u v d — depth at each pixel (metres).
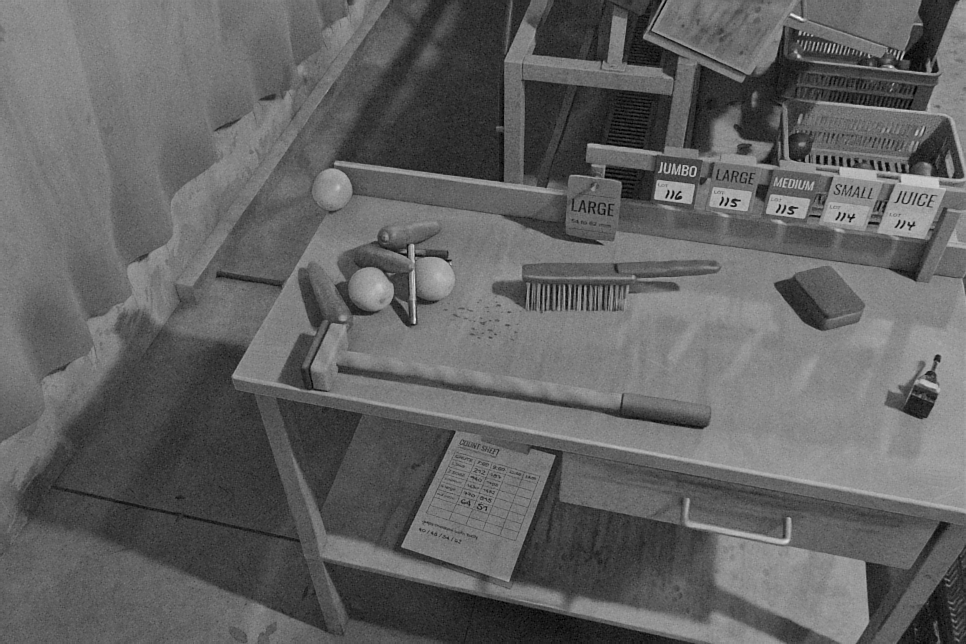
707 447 1.122
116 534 1.990
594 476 1.186
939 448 1.113
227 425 2.203
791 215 1.303
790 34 2.700
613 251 1.392
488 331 1.274
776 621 1.482
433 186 1.453
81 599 1.880
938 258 1.292
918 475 1.086
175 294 2.488
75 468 2.120
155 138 2.138
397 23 3.685
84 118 1.859
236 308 2.499
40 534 1.994
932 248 1.282
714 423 1.148
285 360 1.242
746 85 2.660
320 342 1.204
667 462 1.120
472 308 1.308
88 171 1.906
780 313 1.288
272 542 1.968
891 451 1.112
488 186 1.426
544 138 3.066
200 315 2.482
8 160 1.645
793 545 1.185
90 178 1.918
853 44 1.802
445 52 3.505
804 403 1.169
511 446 1.738
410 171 1.452
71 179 1.854
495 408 1.173
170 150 2.233
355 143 3.068
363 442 1.762
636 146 3.027
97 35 1.857
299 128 3.008
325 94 3.164
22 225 1.719
